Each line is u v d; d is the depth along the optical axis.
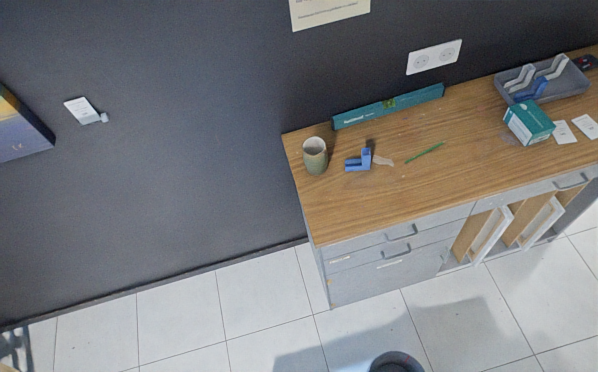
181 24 0.914
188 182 1.413
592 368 1.623
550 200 1.515
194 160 1.324
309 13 0.975
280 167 1.485
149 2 0.852
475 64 1.292
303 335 1.837
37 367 1.912
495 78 1.286
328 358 1.772
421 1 1.035
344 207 1.146
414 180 1.163
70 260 1.638
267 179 1.527
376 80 1.236
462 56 1.245
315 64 1.119
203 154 1.311
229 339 1.871
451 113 1.275
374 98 1.303
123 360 1.878
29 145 1.036
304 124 1.320
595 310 1.734
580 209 1.640
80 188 1.287
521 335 1.720
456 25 1.133
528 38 1.255
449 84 1.342
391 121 1.288
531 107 1.173
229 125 1.231
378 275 1.549
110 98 1.030
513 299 1.801
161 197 1.444
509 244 1.800
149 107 1.089
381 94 1.296
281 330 1.862
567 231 1.934
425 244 1.393
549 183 1.229
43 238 1.461
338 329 1.832
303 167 1.237
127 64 0.962
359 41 1.092
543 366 1.648
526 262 1.881
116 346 1.918
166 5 0.867
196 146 1.270
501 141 1.196
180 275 2.006
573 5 1.187
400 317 1.824
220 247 1.893
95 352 1.915
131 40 0.913
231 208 1.631
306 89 1.190
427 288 1.878
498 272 1.873
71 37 0.869
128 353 1.893
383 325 1.816
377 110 1.276
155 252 1.770
